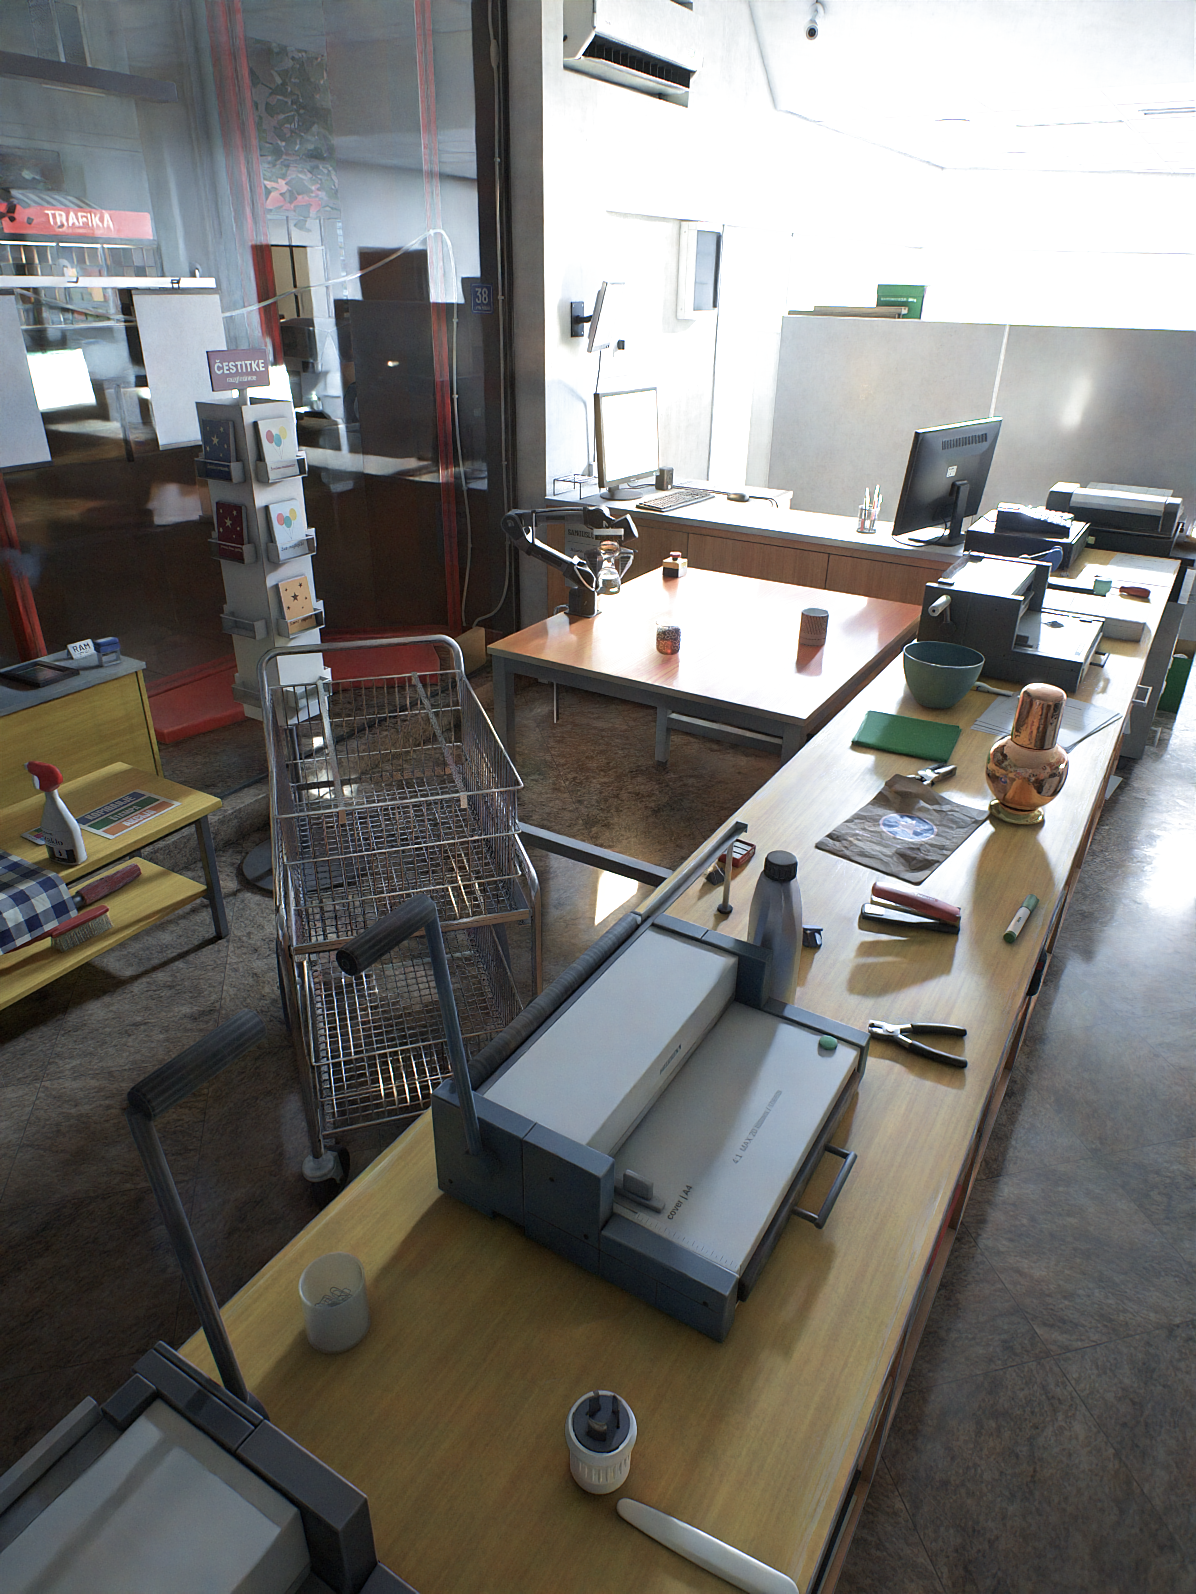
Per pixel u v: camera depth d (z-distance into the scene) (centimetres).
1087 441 494.8
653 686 269.6
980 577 261.8
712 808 380.8
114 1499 67.7
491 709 463.6
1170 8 429.8
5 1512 67.3
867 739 216.7
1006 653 249.4
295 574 293.4
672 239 501.0
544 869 339.7
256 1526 66.4
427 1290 98.7
